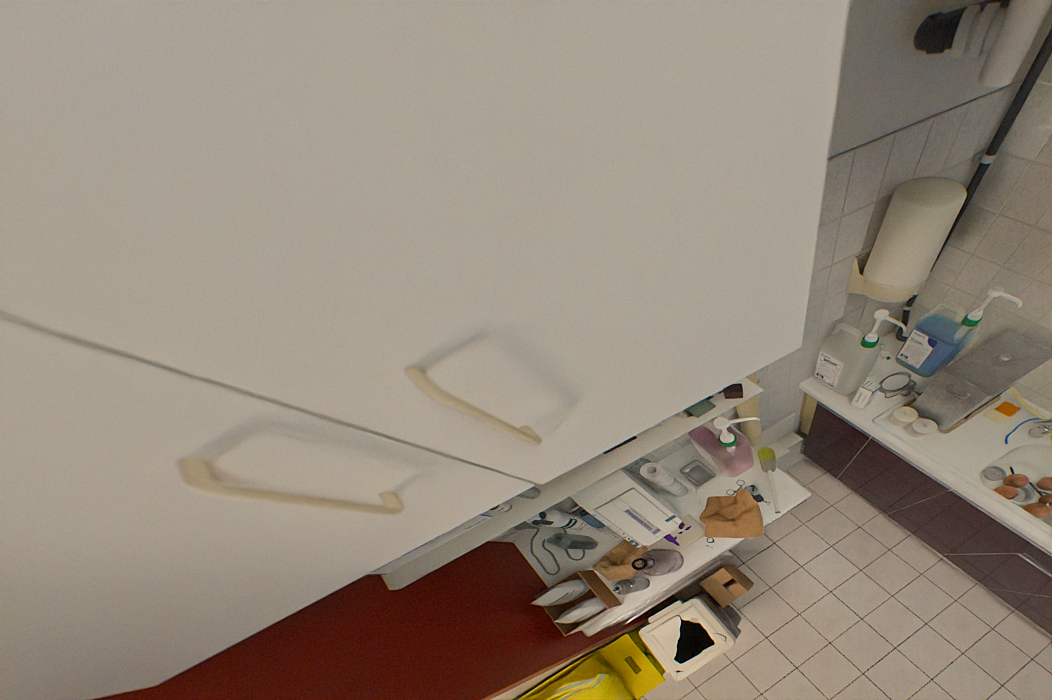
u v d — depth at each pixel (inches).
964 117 23.42
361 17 4.26
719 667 61.45
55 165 3.99
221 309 5.64
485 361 8.96
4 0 3.25
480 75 5.12
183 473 6.89
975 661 59.80
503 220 6.71
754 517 38.39
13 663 8.71
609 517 30.86
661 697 59.92
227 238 5.09
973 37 15.37
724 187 8.61
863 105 18.90
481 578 30.05
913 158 23.93
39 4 3.33
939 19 15.50
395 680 18.34
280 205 5.10
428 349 7.93
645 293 9.93
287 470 8.47
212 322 5.71
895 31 16.65
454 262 6.84
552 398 11.35
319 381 7.26
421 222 6.09
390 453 9.68
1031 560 42.47
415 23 4.49
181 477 6.85
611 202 7.49
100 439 6.14
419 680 19.23
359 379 7.66
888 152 22.30
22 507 6.32
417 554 22.96
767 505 39.33
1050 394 40.83
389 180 5.48
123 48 3.68
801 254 12.19
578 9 5.11
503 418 10.90
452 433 10.29
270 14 3.95
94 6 3.46
